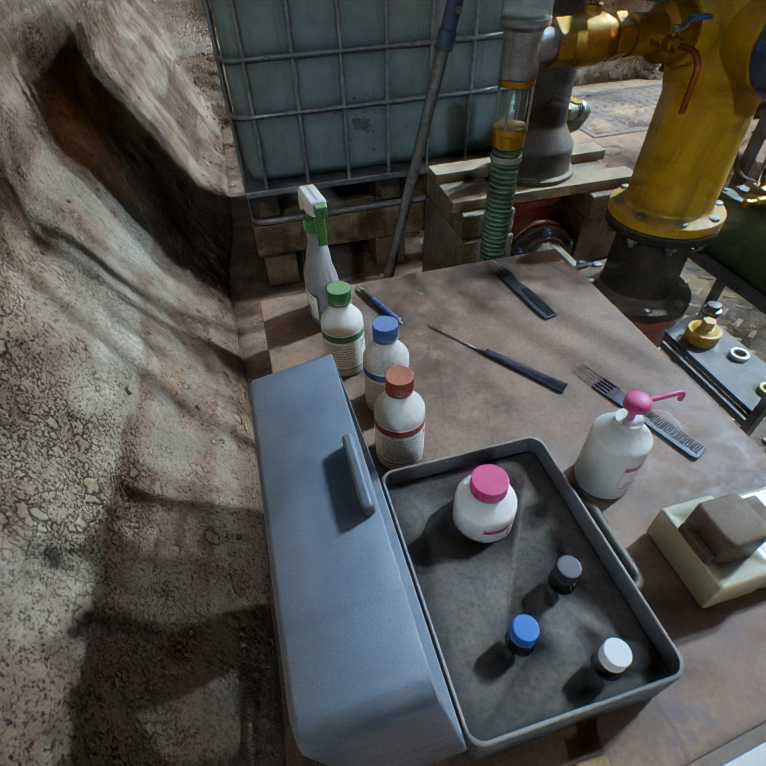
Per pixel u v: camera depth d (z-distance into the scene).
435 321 0.862
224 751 0.964
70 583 0.888
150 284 1.745
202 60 3.708
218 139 3.493
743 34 0.922
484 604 0.487
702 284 2.211
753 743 0.431
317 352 0.813
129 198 1.915
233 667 1.083
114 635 0.908
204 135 3.285
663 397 0.534
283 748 1.066
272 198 2.059
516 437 0.679
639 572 0.508
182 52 3.661
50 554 0.874
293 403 0.387
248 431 1.647
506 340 0.821
